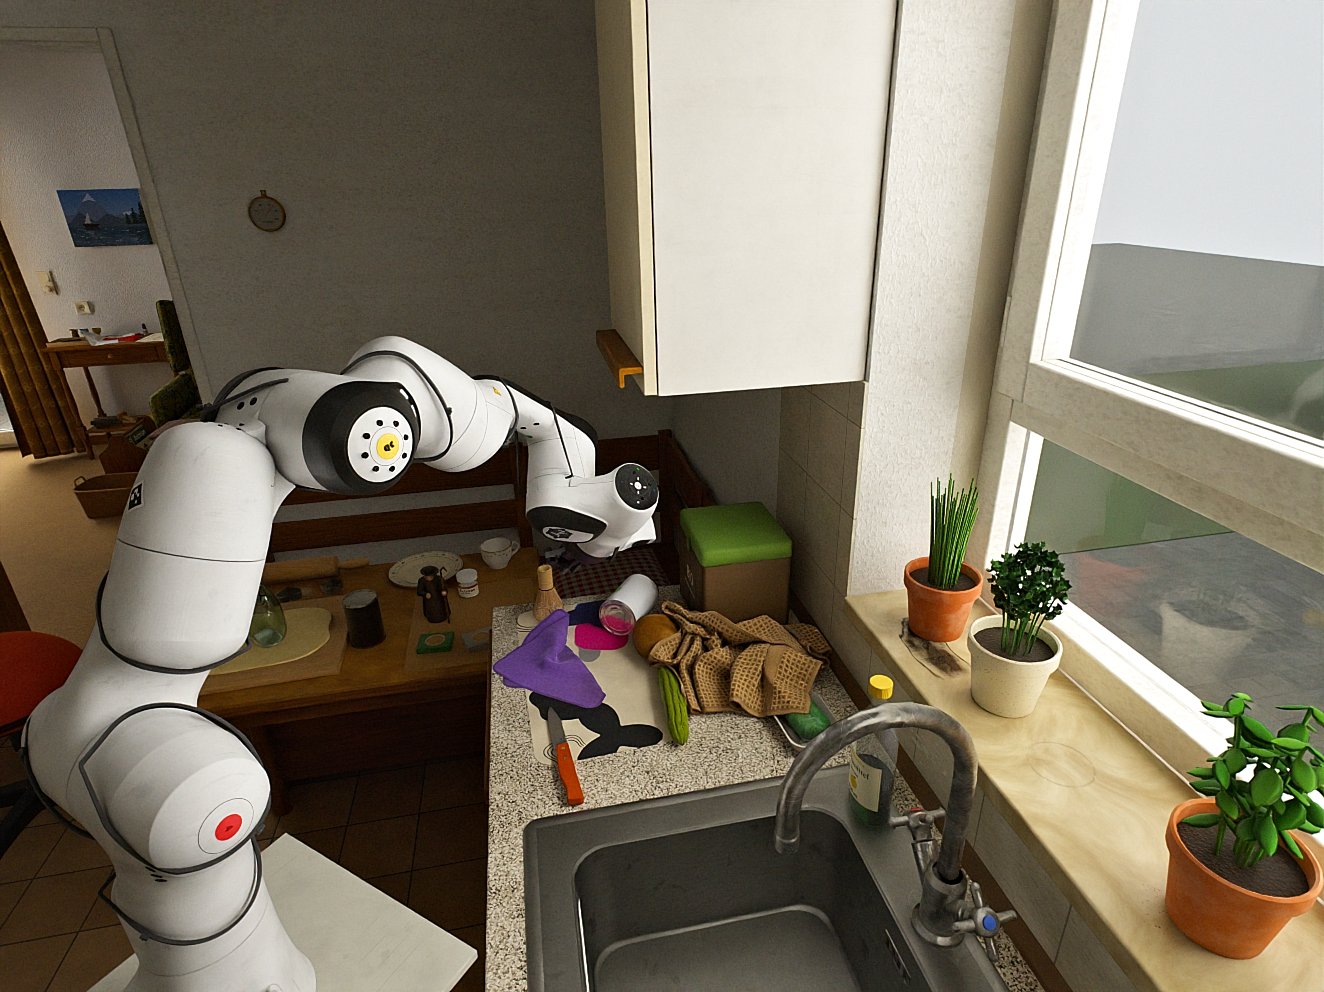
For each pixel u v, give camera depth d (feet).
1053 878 2.502
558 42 6.703
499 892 2.967
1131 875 2.418
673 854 3.251
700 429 7.133
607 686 4.128
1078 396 3.018
